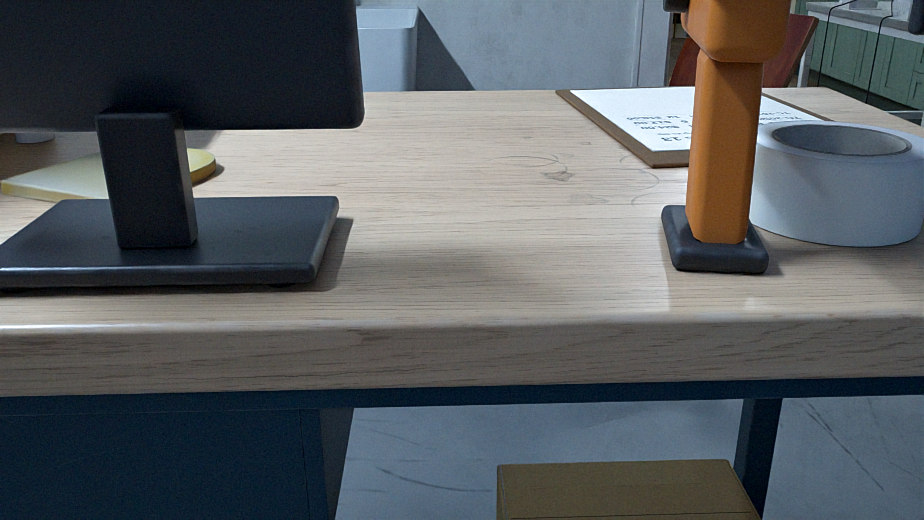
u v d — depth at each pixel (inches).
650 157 25.81
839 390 17.93
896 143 20.33
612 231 20.01
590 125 30.67
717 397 17.88
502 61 98.94
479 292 16.70
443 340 15.71
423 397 17.60
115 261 16.65
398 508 63.76
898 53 190.08
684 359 16.07
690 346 15.97
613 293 16.63
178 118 16.63
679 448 70.99
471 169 25.16
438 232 19.98
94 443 19.53
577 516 37.49
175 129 16.43
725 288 16.85
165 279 16.48
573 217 20.98
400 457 69.89
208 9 15.61
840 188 18.53
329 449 21.03
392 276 17.47
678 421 74.86
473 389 17.57
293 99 16.94
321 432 19.71
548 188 23.31
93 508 20.26
